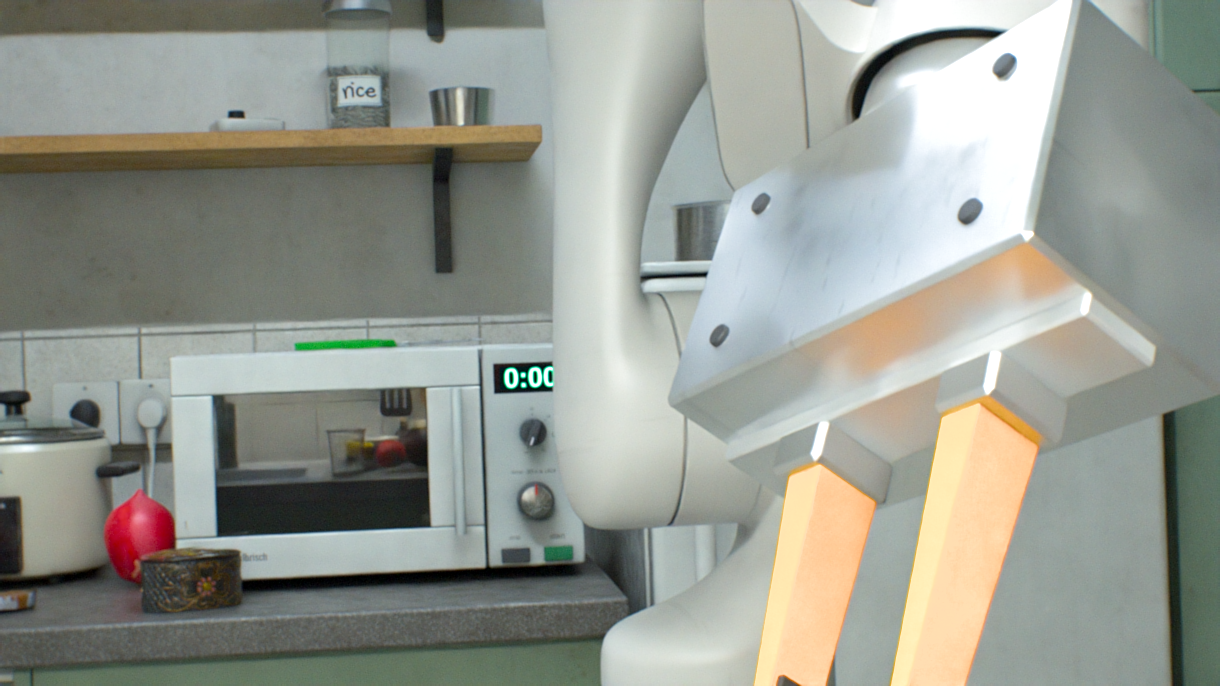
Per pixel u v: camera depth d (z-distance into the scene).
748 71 0.479
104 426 2.360
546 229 2.465
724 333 0.449
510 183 2.459
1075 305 0.374
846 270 0.418
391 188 2.441
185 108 2.410
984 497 0.381
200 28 2.413
